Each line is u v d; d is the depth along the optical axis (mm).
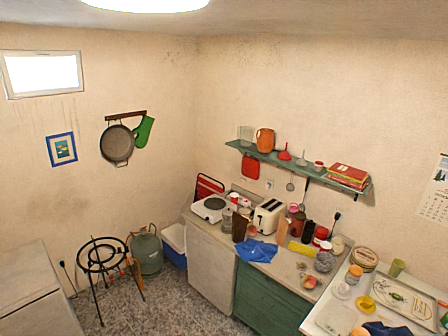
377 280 1330
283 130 1798
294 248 1602
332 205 1680
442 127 1083
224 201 1975
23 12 933
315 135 1630
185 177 2653
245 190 2206
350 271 1291
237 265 1708
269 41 1649
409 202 1297
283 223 1582
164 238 2494
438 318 1066
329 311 1130
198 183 2738
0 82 1196
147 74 1911
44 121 1450
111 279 1532
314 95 1549
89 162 1798
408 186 1281
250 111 1960
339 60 1362
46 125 1468
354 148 1462
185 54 2106
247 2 830
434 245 1244
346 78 1368
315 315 1129
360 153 1443
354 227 1598
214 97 2194
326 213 1731
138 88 1898
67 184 1713
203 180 2616
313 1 725
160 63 1959
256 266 1474
